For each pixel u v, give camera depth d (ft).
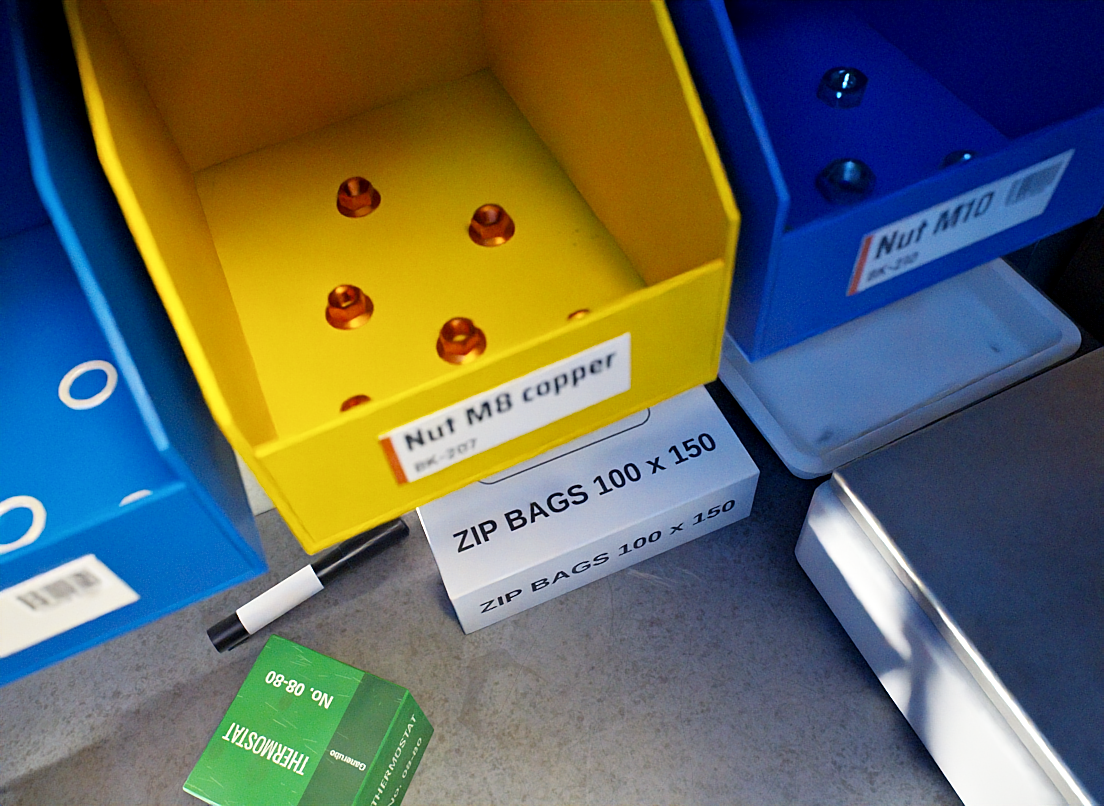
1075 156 0.906
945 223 0.895
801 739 1.568
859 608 1.520
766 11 1.287
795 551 1.697
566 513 1.664
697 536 1.796
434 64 1.234
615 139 0.928
